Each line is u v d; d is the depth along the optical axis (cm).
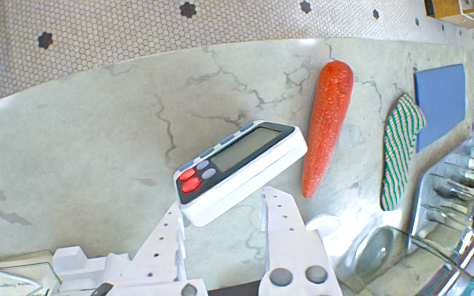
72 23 80.5
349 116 27.2
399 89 30.4
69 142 17.0
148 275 6.5
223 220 23.7
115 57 91.2
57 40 79.6
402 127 30.7
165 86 19.2
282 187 25.5
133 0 88.2
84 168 17.9
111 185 19.0
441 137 39.1
